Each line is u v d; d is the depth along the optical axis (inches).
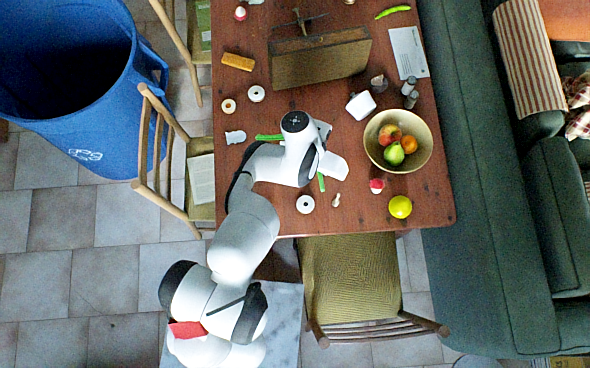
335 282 64.86
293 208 56.11
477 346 59.11
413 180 57.29
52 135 65.14
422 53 62.86
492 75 59.90
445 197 56.62
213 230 76.94
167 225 85.52
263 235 32.77
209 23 77.90
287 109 60.24
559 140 54.25
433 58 67.08
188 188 69.17
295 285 58.41
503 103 59.09
